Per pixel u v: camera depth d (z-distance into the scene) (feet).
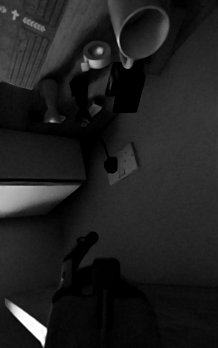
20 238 2.958
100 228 2.318
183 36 1.397
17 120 1.877
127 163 1.903
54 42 1.262
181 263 1.393
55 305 0.541
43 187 1.957
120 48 1.044
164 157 1.563
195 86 1.362
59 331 0.484
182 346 0.646
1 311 2.509
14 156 1.865
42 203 2.507
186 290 1.234
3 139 1.877
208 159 1.262
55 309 0.529
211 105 1.261
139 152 1.810
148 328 0.494
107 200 2.220
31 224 3.119
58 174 2.029
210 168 1.249
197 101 1.344
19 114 1.807
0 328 2.439
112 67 1.498
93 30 1.239
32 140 2.033
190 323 0.792
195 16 1.281
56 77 1.511
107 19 1.195
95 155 2.495
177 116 1.476
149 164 1.697
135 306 0.520
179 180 1.437
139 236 1.762
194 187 1.335
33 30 1.051
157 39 1.089
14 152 1.881
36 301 1.845
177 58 1.499
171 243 1.471
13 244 2.879
